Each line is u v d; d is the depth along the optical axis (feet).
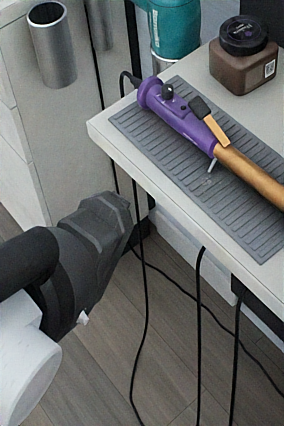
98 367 5.289
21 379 1.321
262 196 2.499
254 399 4.967
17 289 1.405
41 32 3.657
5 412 1.326
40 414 5.082
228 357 5.218
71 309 1.618
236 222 2.487
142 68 4.757
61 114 4.451
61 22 3.662
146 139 2.843
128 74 3.003
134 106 2.988
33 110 4.256
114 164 5.156
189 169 2.696
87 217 1.876
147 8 3.195
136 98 3.046
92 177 5.056
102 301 5.699
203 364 5.203
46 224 4.994
